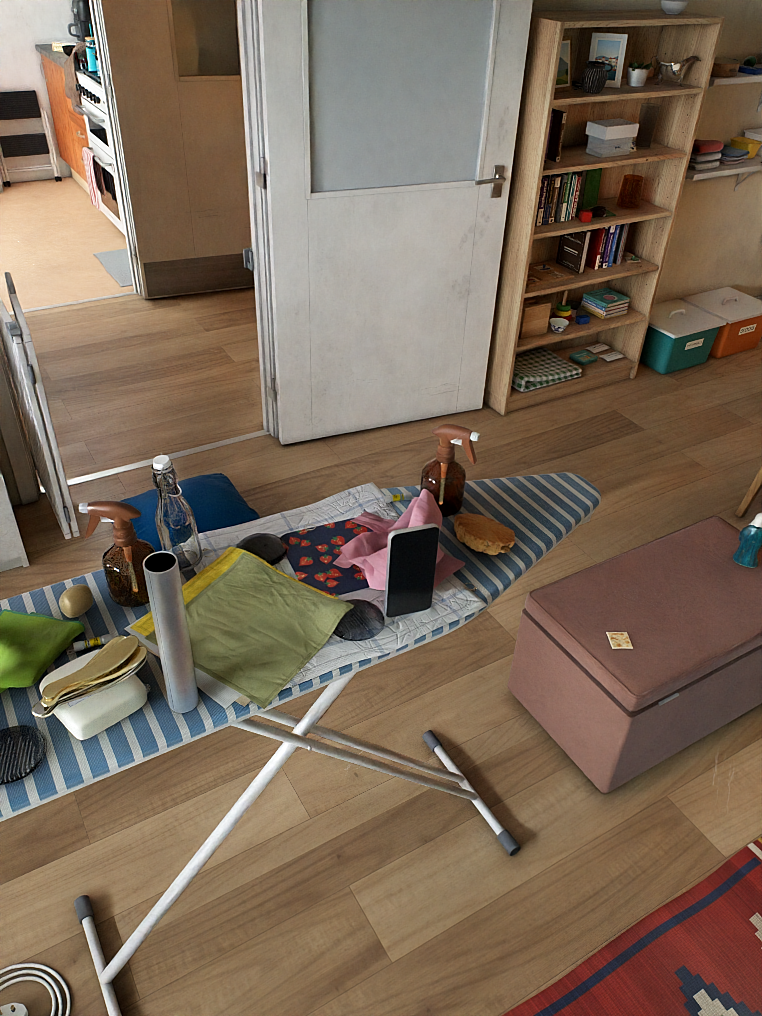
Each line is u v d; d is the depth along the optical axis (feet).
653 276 11.780
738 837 6.394
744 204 13.387
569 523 4.764
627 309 12.103
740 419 11.814
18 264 15.655
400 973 5.481
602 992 5.415
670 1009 5.346
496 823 6.316
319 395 10.515
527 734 7.122
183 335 13.382
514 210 10.170
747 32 11.418
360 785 6.644
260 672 3.722
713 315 13.152
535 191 9.746
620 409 11.919
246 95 8.506
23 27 18.492
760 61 11.845
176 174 13.464
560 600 6.629
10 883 5.877
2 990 5.303
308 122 8.505
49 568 8.636
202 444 10.720
